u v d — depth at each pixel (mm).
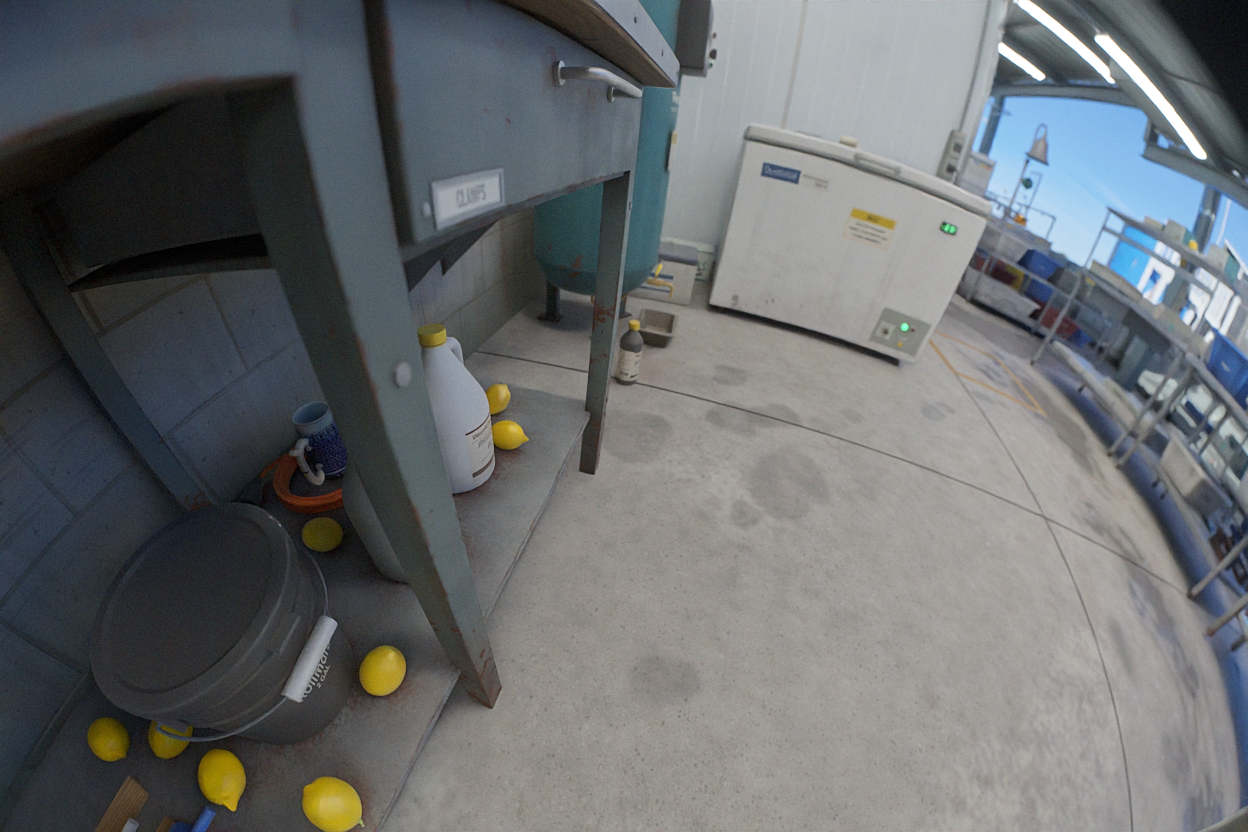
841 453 1169
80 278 329
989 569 862
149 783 400
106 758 380
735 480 1075
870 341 1607
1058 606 762
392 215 165
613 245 645
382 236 165
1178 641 575
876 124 1323
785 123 1529
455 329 1359
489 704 662
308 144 111
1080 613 736
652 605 827
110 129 193
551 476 790
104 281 281
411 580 368
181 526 387
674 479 1074
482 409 668
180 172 192
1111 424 1648
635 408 1290
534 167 256
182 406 583
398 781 443
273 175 123
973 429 1331
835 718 656
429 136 154
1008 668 672
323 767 447
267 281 659
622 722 675
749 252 1580
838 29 1062
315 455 719
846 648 748
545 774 619
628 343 1260
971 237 1081
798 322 1707
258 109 102
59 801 347
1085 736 516
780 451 1164
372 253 163
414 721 493
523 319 1752
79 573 463
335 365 193
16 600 364
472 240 1063
